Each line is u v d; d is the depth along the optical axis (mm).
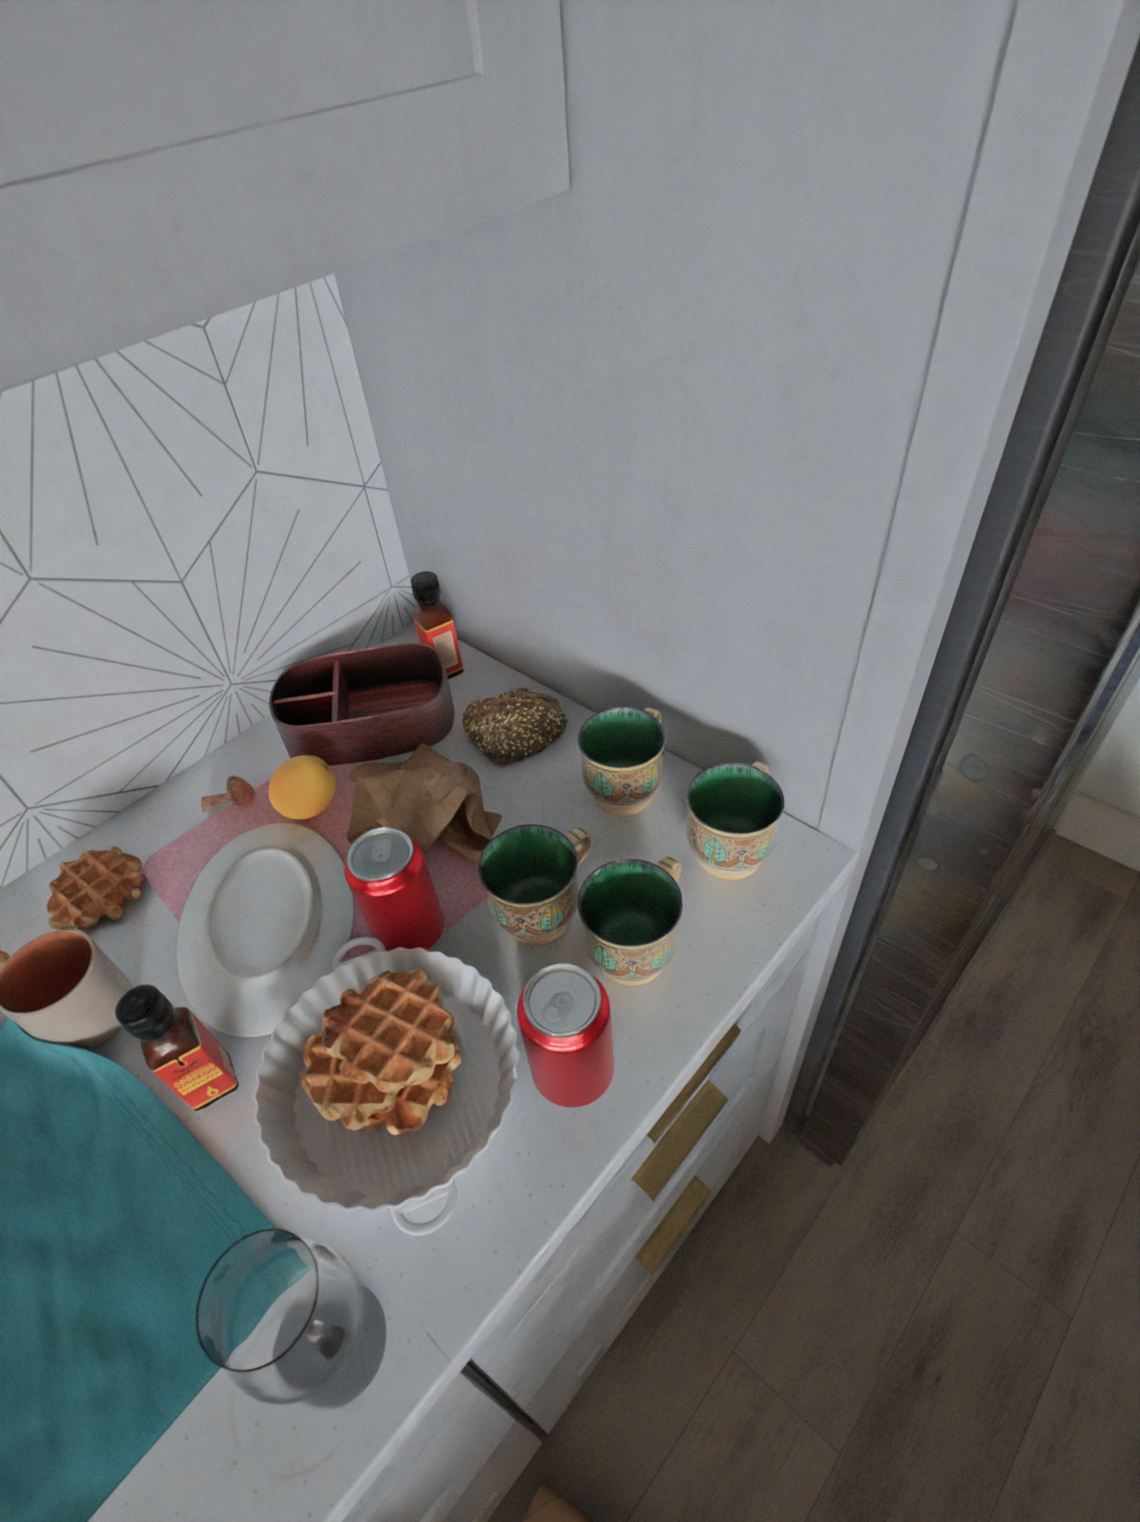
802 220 479
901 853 835
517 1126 619
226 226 413
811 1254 1325
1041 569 550
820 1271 1307
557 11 495
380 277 757
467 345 731
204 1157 621
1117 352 453
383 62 440
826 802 755
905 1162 1408
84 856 826
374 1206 558
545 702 908
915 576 559
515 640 968
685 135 496
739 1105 1052
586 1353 1077
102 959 679
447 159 485
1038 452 509
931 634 590
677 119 493
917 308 464
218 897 773
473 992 678
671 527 692
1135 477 482
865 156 438
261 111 407
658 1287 1311
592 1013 552
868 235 460
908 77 406
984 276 430
